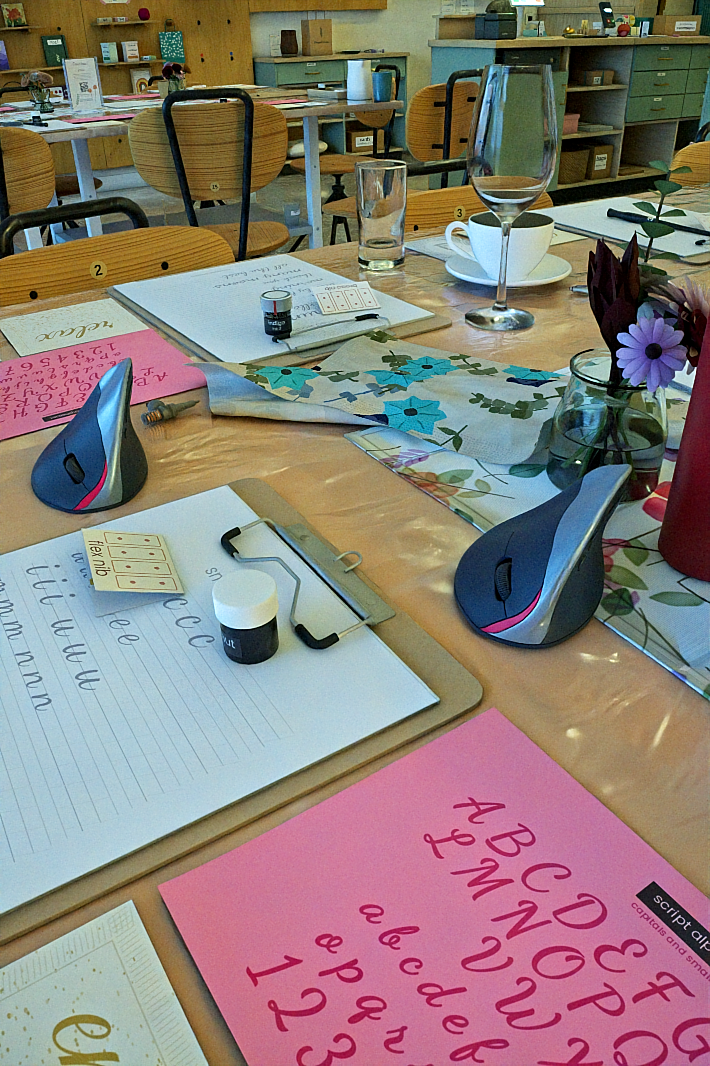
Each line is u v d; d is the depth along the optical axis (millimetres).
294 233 3327
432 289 883
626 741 336
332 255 1017
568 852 290
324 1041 236
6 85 4979
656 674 369
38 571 439
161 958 261
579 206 1221
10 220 956
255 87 3605
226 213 3613
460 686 361
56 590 424
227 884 282
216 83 5683
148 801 308
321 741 332
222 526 473
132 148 1866
